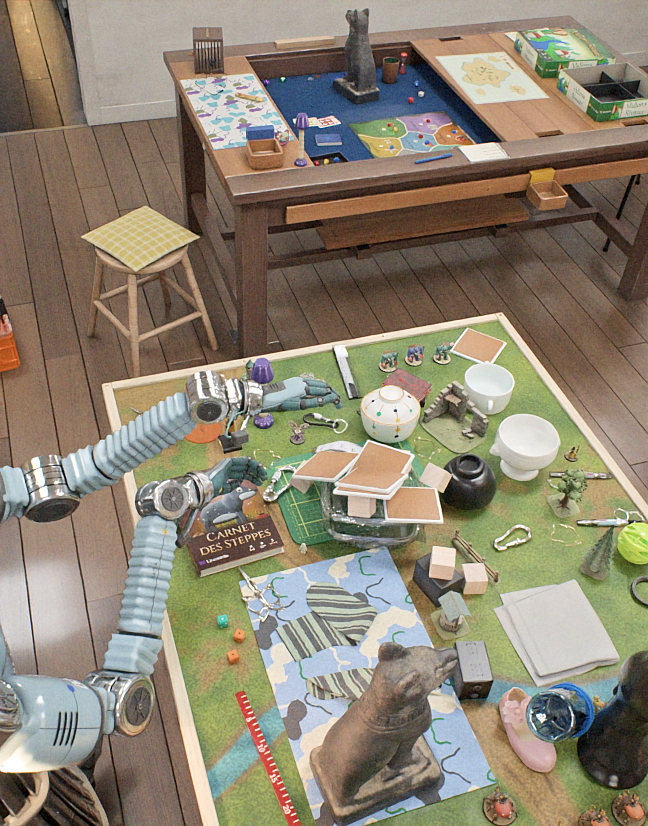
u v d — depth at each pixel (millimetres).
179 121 3597
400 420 1756
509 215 3639
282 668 1448
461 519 1688
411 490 1609
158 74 4545
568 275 3835
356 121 3328
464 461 1676
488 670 1400
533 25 3815
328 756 1236
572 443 1844
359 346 2037
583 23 5110
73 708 1193
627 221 4165
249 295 3071
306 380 1523
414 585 1577
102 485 1535
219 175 2887
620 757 1308
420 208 3649
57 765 1190
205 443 1801
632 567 1625
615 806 1311
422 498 1590
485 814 1295
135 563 1427
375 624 1514
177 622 1504
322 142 3181
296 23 4588
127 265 2955
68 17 5606
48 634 2498
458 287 3741
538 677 1452
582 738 1371
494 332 2093
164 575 1426
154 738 2296
